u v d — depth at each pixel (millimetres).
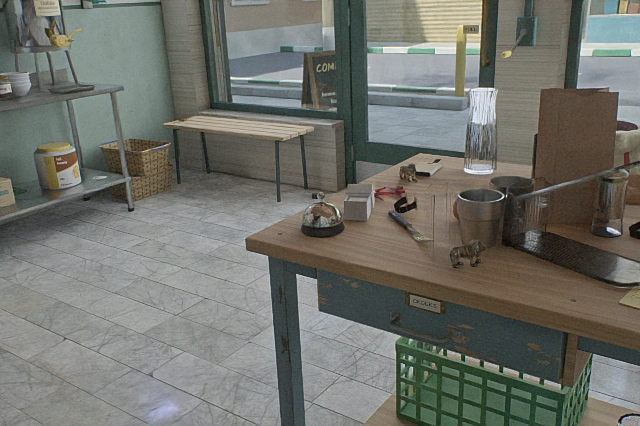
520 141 3280
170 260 3160
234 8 13347
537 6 3034
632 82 7961
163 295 2787
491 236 1095
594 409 1613
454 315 999
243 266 3049
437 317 1020
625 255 1054
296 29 15157
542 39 3065
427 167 1584
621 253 1063
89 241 3463
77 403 2062
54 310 2697
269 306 2644
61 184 3660
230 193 4203
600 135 1154
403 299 1049
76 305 2733
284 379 1311
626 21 12802
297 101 7732
